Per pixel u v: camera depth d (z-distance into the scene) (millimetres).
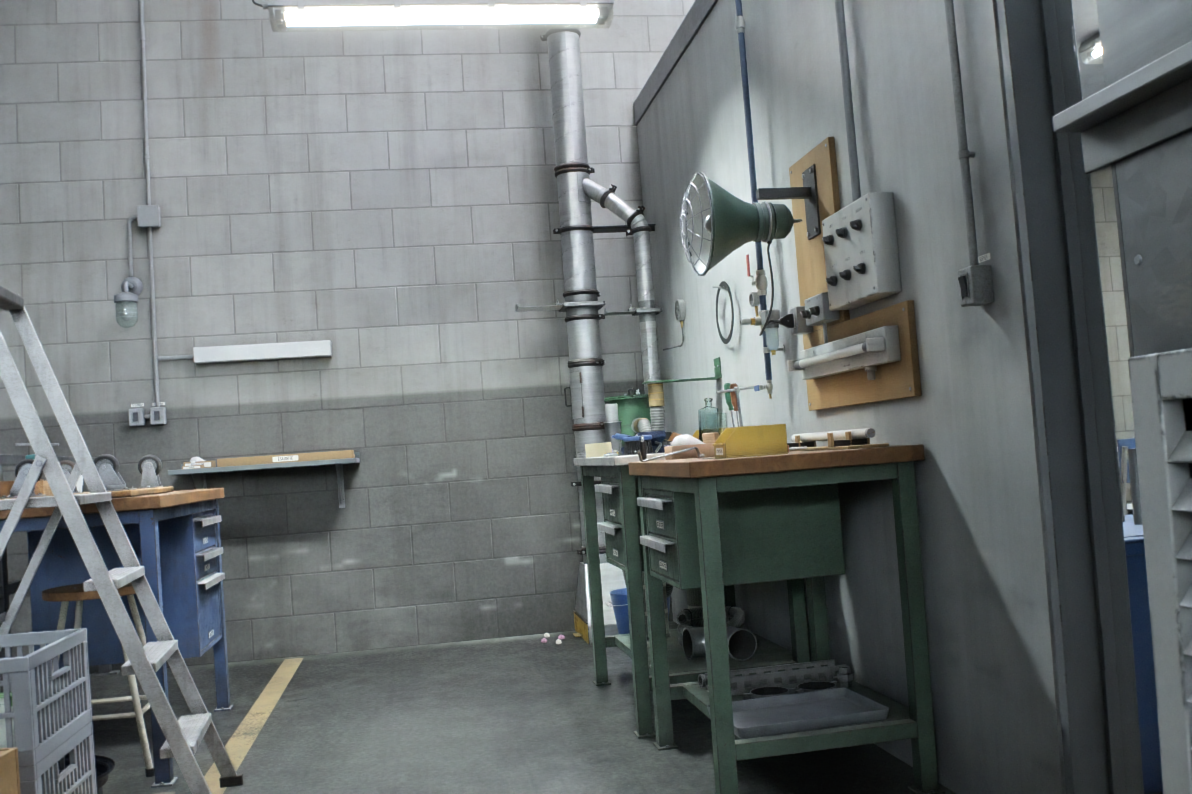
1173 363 677
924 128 2655
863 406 3130
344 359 5551
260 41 5577
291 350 5418
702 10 4450
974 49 2396
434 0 4046
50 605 3783
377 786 3114
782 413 3830
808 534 3008
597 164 5826
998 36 2306
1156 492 700
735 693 3155
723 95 4282
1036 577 2284
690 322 5011
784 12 3554
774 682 3278
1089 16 4675
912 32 2681
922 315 2732
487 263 5699
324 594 5466
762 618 4201
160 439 5382
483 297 5685
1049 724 2263
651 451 3563
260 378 5478
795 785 2862
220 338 5458
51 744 2223
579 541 5690
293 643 5427
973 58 2403
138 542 3845
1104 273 6277
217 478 5416
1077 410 2221
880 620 3099
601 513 5386
